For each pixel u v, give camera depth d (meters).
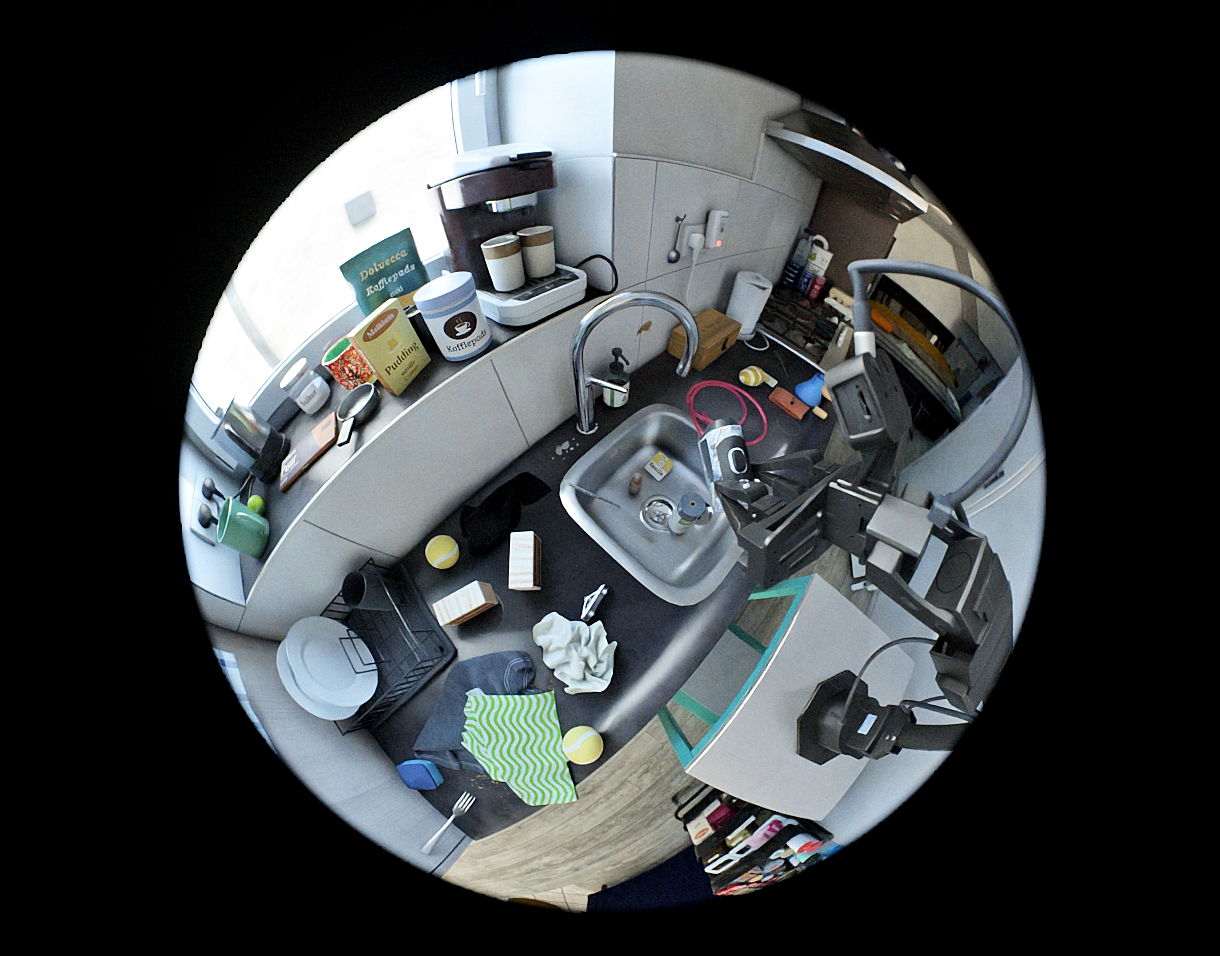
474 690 0.359
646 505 0.737
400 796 0.193
